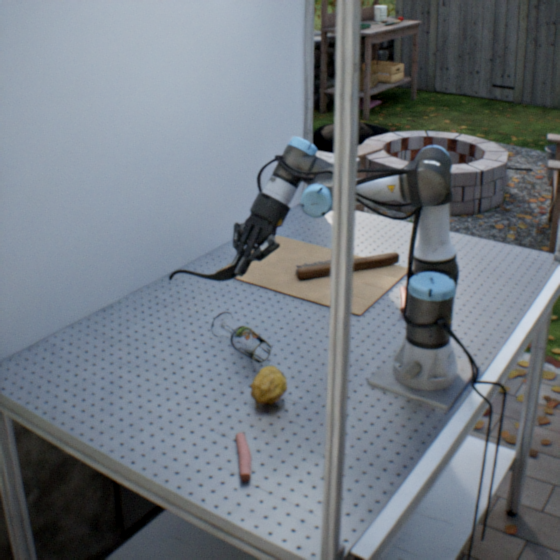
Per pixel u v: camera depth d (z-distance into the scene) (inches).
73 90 62.76
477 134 265.03
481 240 84.38
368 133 238.24
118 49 66.49
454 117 291.20
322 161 61.57
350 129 32.78
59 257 63.83
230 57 80.34
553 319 136.31
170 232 75.94
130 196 70.34
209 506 44.00
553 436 102.43
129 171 69.79
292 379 57.91
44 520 73.37
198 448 49.56
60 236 63.64
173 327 65.84
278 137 90.36
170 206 75.40
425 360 55.47
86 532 78.93
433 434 50.75
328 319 67.29
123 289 71.15
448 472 83.65
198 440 50.42
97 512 80.09
